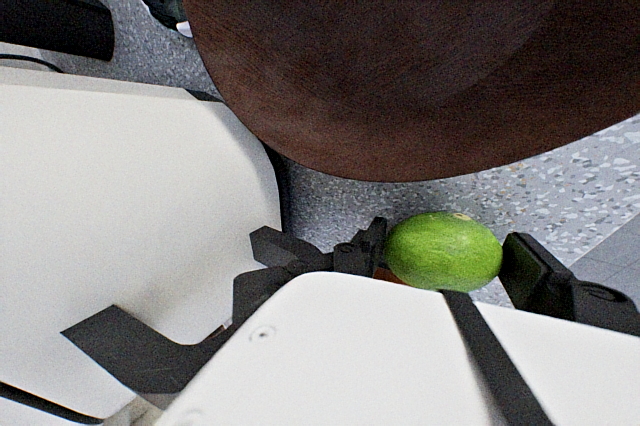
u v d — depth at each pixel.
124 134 0.090
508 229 0.125
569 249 0.116
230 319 0.478
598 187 0.098
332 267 0.089
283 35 0.115
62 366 0.084
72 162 0.075
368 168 0.102
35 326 0.073
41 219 0.068
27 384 0.077
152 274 0.102
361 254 0.090
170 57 0.177
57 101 0.081
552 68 0.076
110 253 0.084
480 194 0.122
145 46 0.184
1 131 0.066
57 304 0.076
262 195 0.148
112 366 0.070
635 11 0.061
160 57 0.182
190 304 0.128
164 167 0.097
